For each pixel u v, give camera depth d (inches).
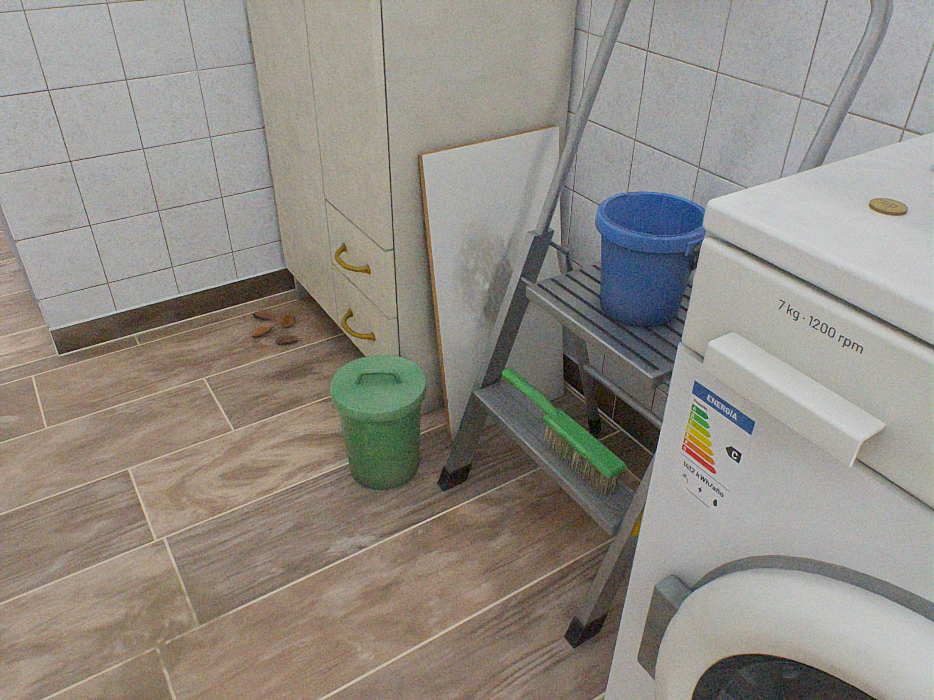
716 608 23.07
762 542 22.91
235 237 75.21
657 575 28.25
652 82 49.27
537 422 50.62
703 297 21.68
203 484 57.41
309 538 53.21
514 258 58.22
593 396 59.68
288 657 45.60
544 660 45.65
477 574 50.83
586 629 45.95
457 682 44.40
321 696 43.59
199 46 64.68
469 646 46.36
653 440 60.13
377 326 59.84
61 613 47.93
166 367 69.66
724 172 46.53
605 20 51.16
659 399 58.54
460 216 54.14
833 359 18.58
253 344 72.91
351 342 73.41
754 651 22.29
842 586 20.08
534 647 46.36
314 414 64.38
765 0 40.67
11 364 69.73
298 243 71.12
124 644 46.18
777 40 40.79
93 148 64.07
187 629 47.09
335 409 64.97
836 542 20.46
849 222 19.48
